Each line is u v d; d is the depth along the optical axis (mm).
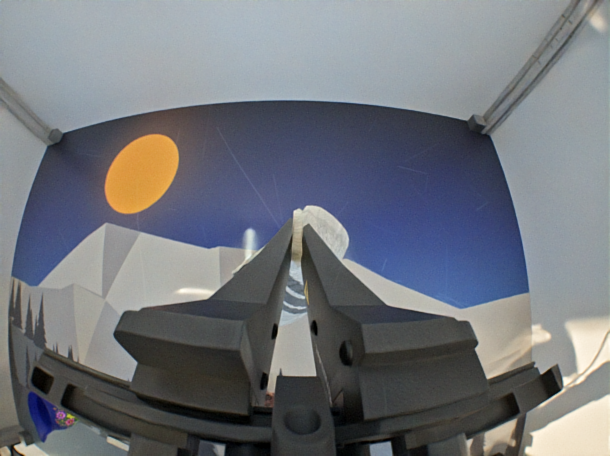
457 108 547
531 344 398
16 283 367
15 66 228
